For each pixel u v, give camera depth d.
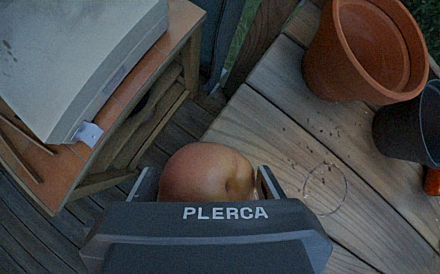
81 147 0.436
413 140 0.241
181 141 1.167
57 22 0.325
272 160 0.323
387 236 0.335
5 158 0.413
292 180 0.324
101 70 0.343
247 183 0.170
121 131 0.773
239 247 0.083
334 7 0.197
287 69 0.336
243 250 0.082
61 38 0.324
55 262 1.041
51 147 0.429
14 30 0.315
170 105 1.058
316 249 0.090
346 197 0.331
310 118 0.334
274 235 0.086
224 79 1.212
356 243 0.328
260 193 0.161
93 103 0.387
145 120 1.037
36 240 1.039
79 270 1.055
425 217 0.348
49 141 0.323
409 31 0.225
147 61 0.463
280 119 0.329
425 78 0.205
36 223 1.048
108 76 0.376
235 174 0.168
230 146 0.319
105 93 0.405
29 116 0.310
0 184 1.036
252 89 0.331
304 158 0.328
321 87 0.297
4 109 0.420
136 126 0.780
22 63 0.314
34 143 0.425
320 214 0.325
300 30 0.345
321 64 0.259
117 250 0.079
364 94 0.218
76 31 0.328
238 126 0.322
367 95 0.217
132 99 0.460
